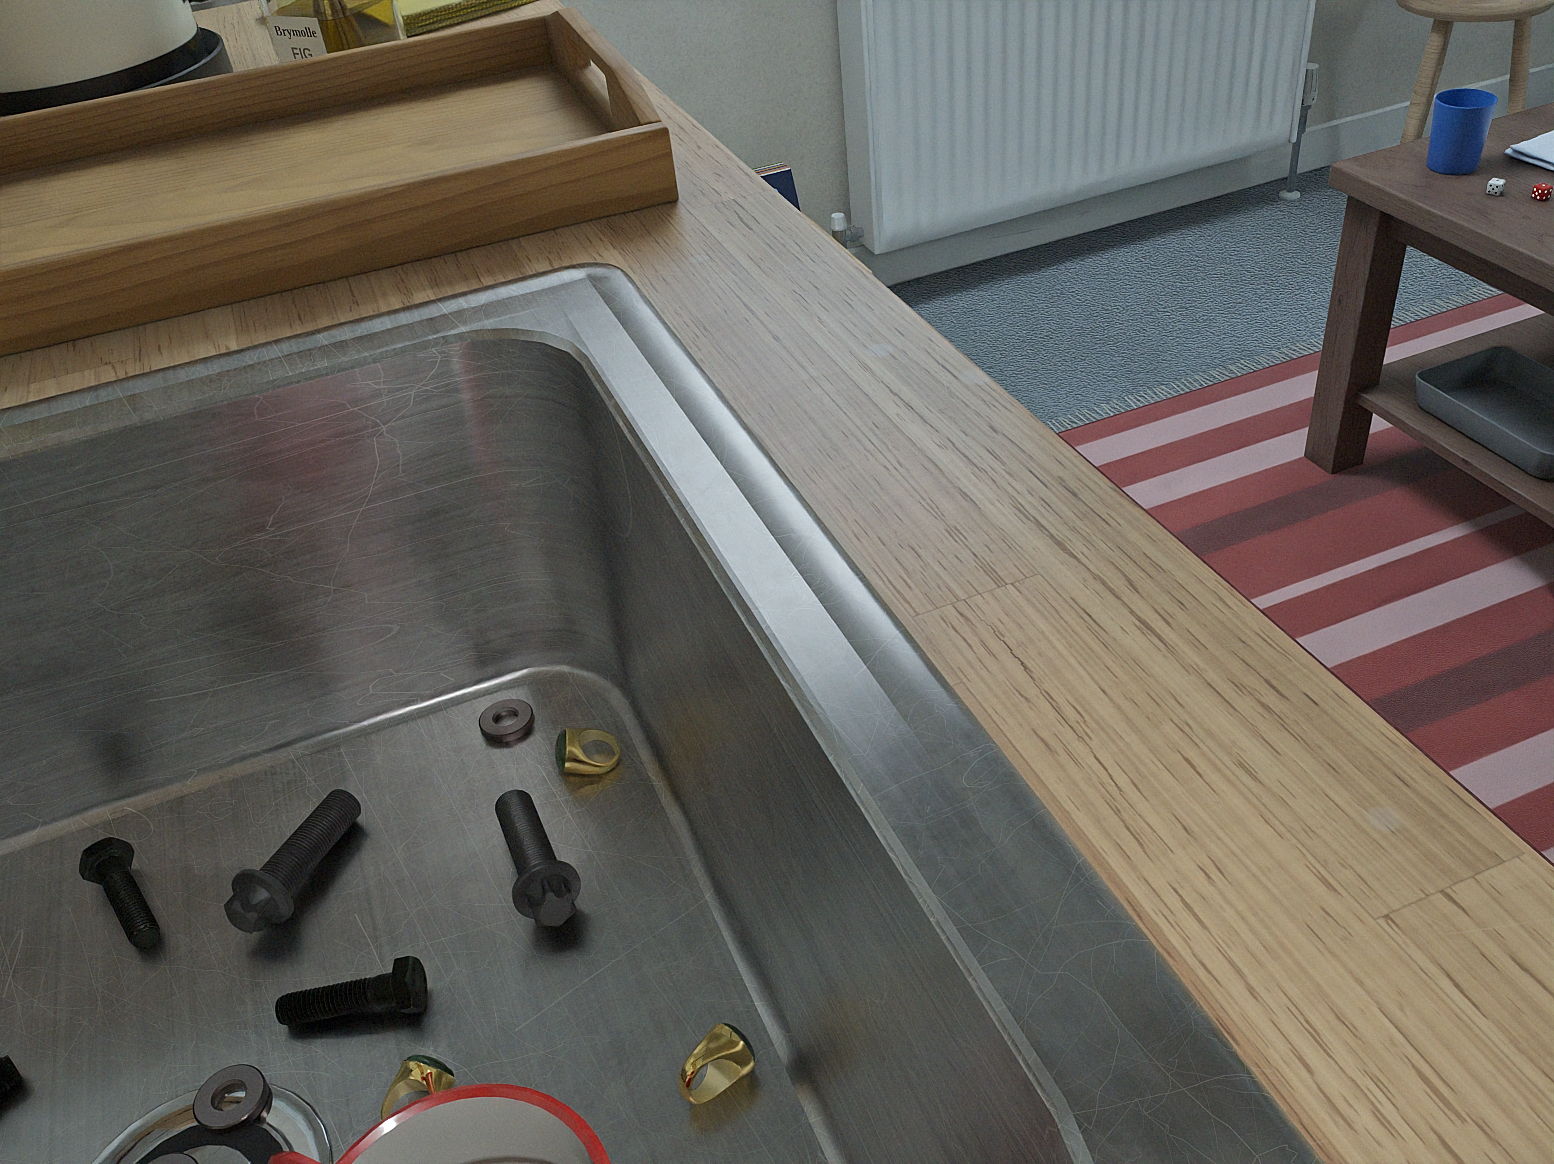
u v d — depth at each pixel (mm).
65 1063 497
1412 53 2767
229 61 879
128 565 549
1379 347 1853
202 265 588
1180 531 1889
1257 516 1900
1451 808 315
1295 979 283
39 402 536
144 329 590
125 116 750
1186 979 285
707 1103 460
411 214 607
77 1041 504
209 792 603
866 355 511
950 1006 307
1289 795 322
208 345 572
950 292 2544
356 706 621
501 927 528
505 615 626
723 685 438
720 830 501
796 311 545
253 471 549
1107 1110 261
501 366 560
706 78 2238
